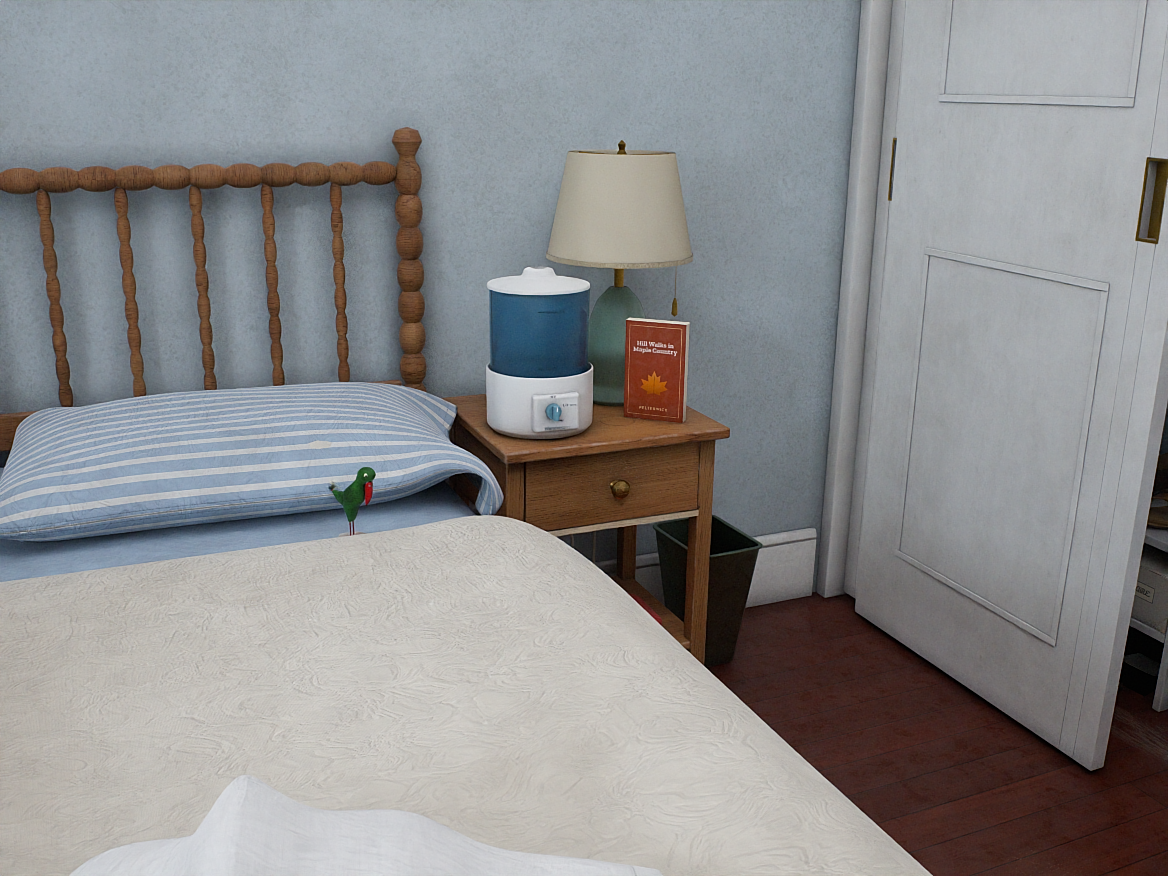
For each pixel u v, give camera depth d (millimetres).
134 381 1902
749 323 2417
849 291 2454
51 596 1202
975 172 2071
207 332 1924
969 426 2159
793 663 2354
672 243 1981
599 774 907
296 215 1978
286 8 1878
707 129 2252
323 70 1929
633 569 2376
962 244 2124
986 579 2158
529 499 1882
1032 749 2045
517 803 870
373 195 2023
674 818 849
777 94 2293
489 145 2083
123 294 1899
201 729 962
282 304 2011
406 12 1958
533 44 2064
